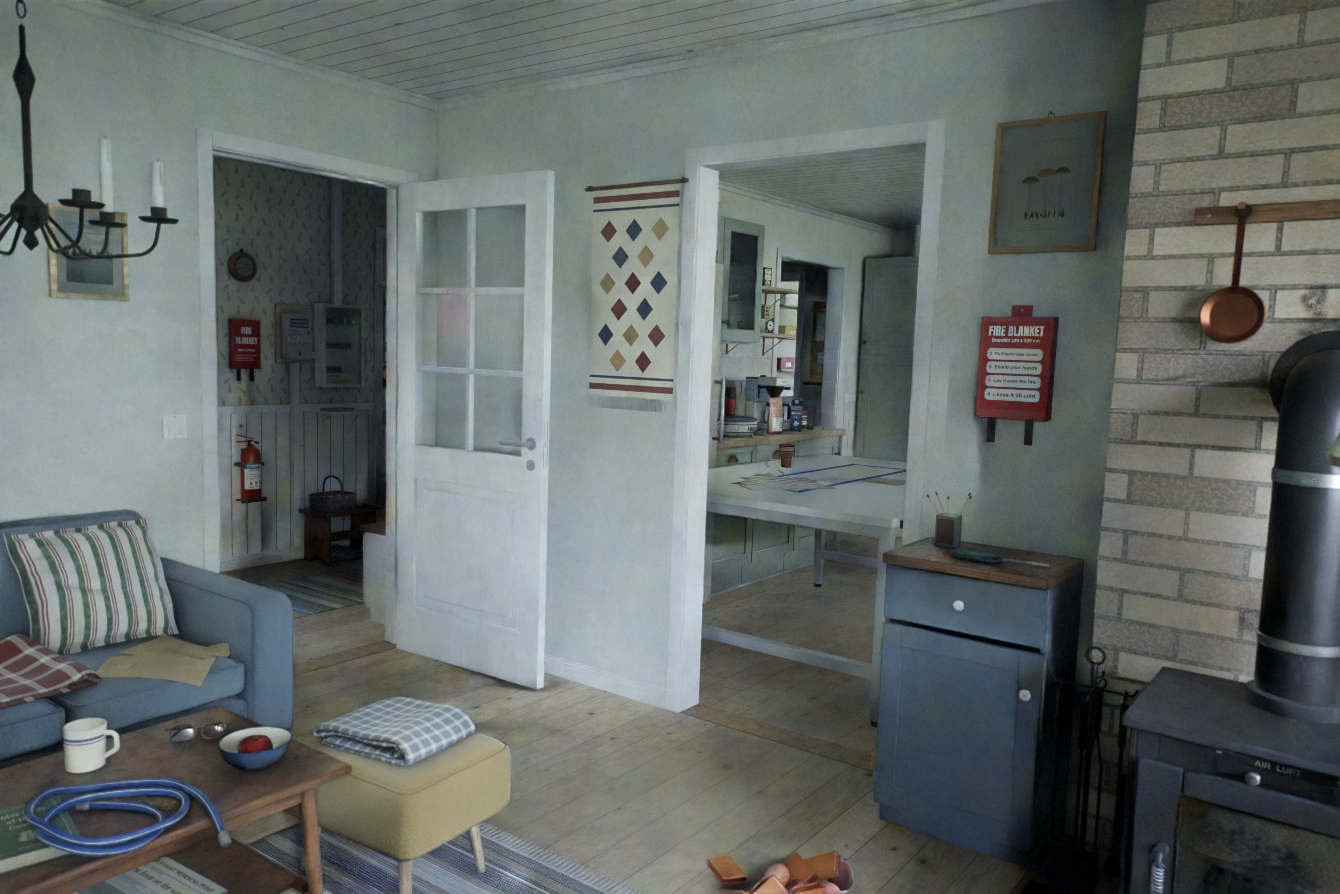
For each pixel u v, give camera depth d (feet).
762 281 19.967
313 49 12.051
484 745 8.324
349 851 8.795
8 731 8.031
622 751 11.175
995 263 9.727
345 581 18.488
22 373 10.424
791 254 22.862
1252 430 7.524
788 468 16.655
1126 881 6.624
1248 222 7.421
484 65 12.439
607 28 10.830
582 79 12.672
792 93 10.945
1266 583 6.760
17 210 5.959
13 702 8.272
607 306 12.674
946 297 10.041
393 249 14.238
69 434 10.834
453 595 13.804
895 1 9.737
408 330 13.955
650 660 12.668
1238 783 6.140
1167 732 6.352
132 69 11.033
